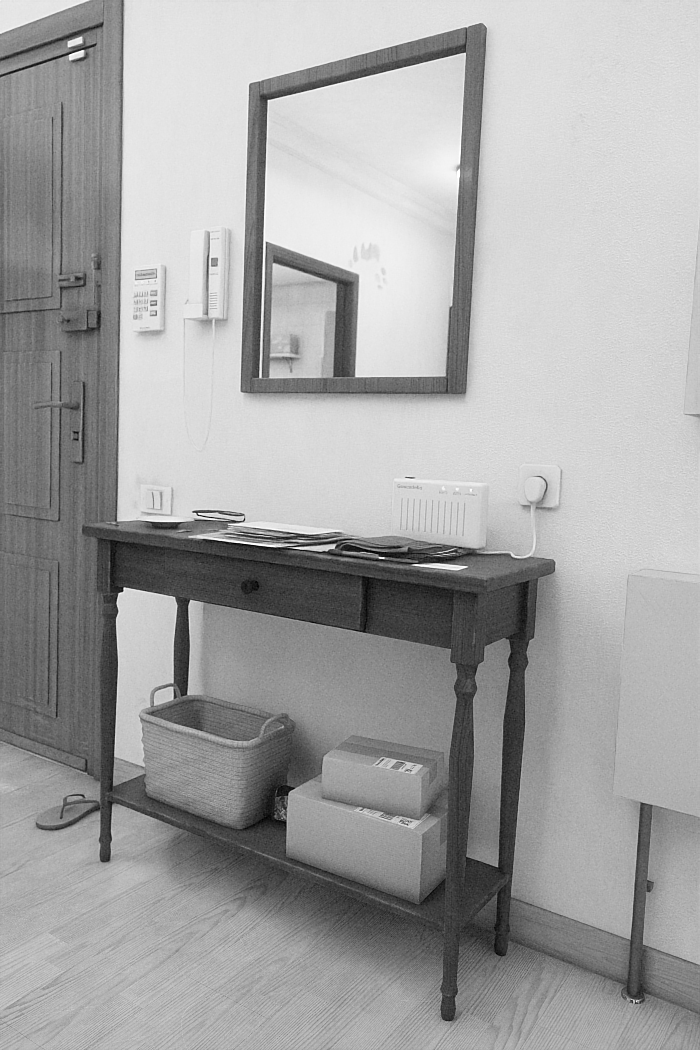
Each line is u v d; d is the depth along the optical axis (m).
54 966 1.592
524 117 1.637
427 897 1.567
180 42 2.117
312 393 1.952
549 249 1.623
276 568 1.619
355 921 1.779
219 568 1.701
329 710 1.975
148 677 2.310
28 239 2.483
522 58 1.633
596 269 1.576
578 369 1.605
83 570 2.442
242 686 2.121
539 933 1.698
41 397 2.491
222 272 2.049
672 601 1.431
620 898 1.616
